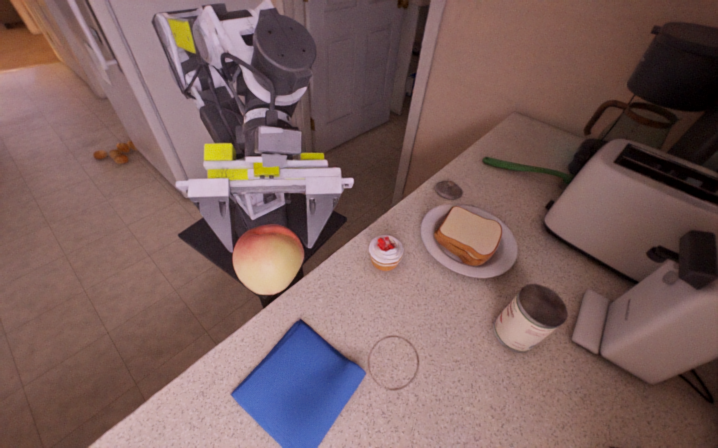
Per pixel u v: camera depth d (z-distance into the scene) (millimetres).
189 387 440
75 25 1548
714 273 344
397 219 693
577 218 617
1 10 3732
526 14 930
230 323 1439
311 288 561
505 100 1097
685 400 465
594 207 585
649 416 448
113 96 1820
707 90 601
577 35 875
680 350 408
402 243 646
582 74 912
